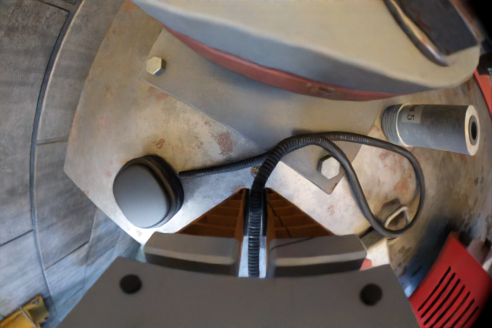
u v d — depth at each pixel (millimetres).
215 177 181
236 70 60
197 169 181
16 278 266
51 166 293
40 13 117
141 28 171
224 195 182
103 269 902
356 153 126
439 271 59
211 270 52
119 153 212
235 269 51
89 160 232
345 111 122
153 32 168
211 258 51
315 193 155
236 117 153
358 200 129
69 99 257
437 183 97
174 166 192
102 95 204
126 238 999
